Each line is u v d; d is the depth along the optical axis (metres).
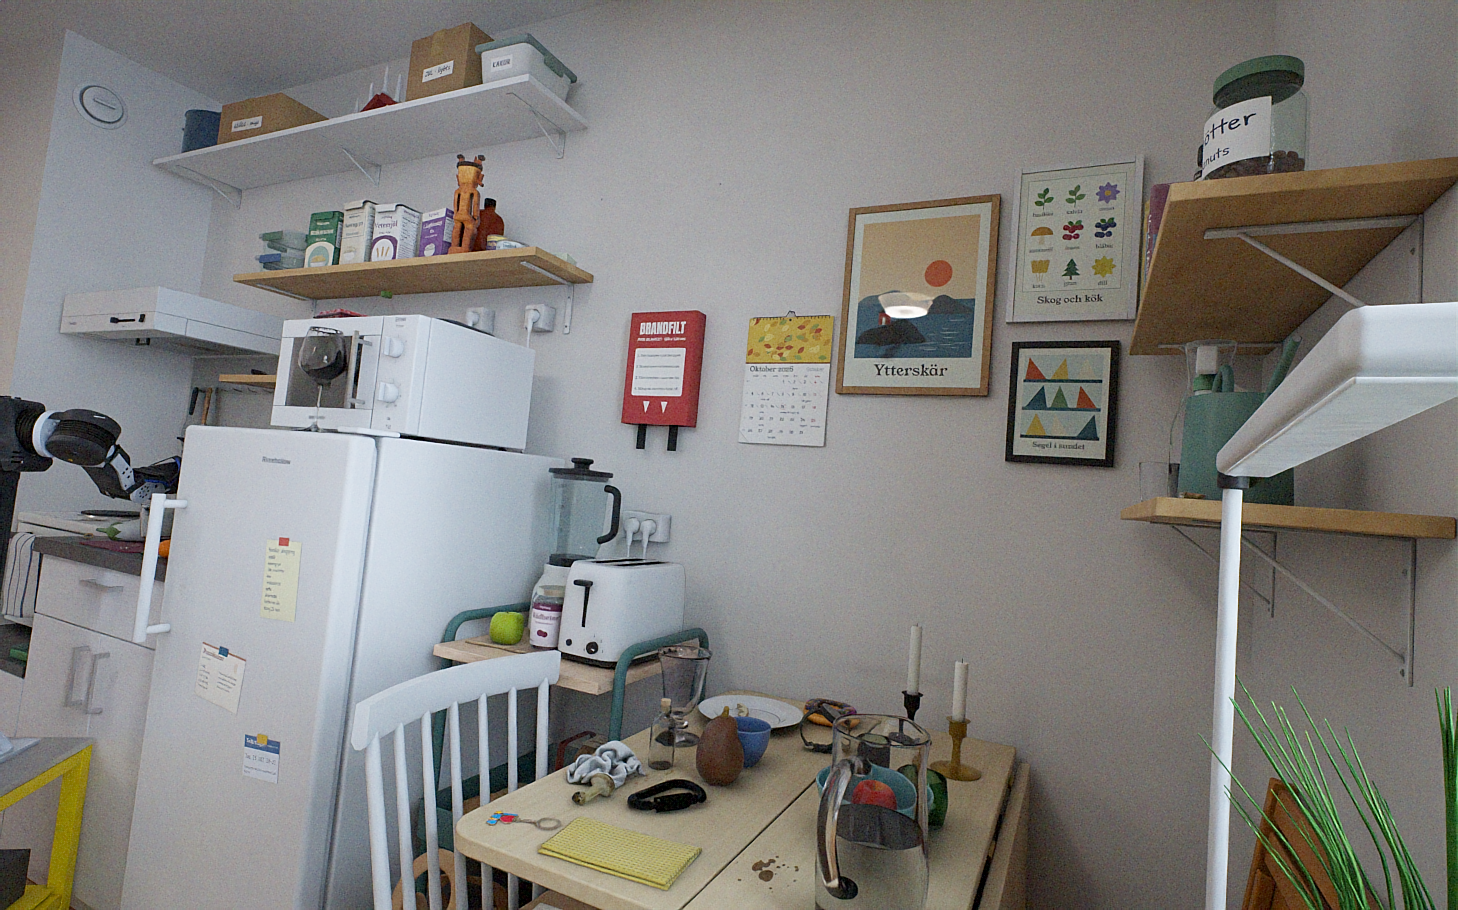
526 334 2.007
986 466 1.446
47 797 1.756
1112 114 1.409
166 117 2.613
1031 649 1.378
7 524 1.552
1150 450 1.325
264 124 2.281
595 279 1.921
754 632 1.626
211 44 2.372
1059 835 1.327
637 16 1.947
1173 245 0.787
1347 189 0.630
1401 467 0.681
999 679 1.397
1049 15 1.479
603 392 1.873
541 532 1.780
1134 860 1.273
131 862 1.479
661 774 1.077
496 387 1.709
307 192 2.506
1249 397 0.772
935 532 1.476
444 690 1.094
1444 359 0.157
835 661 1.540
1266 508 0.626
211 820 1.380
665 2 1.911
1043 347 1.404
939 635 1.453
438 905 1.029
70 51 2.363
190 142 2.439
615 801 0.972
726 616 1.660
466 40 1.917
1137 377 1.345
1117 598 1.324
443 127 2.050
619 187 1.917
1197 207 0.690
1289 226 0.706
